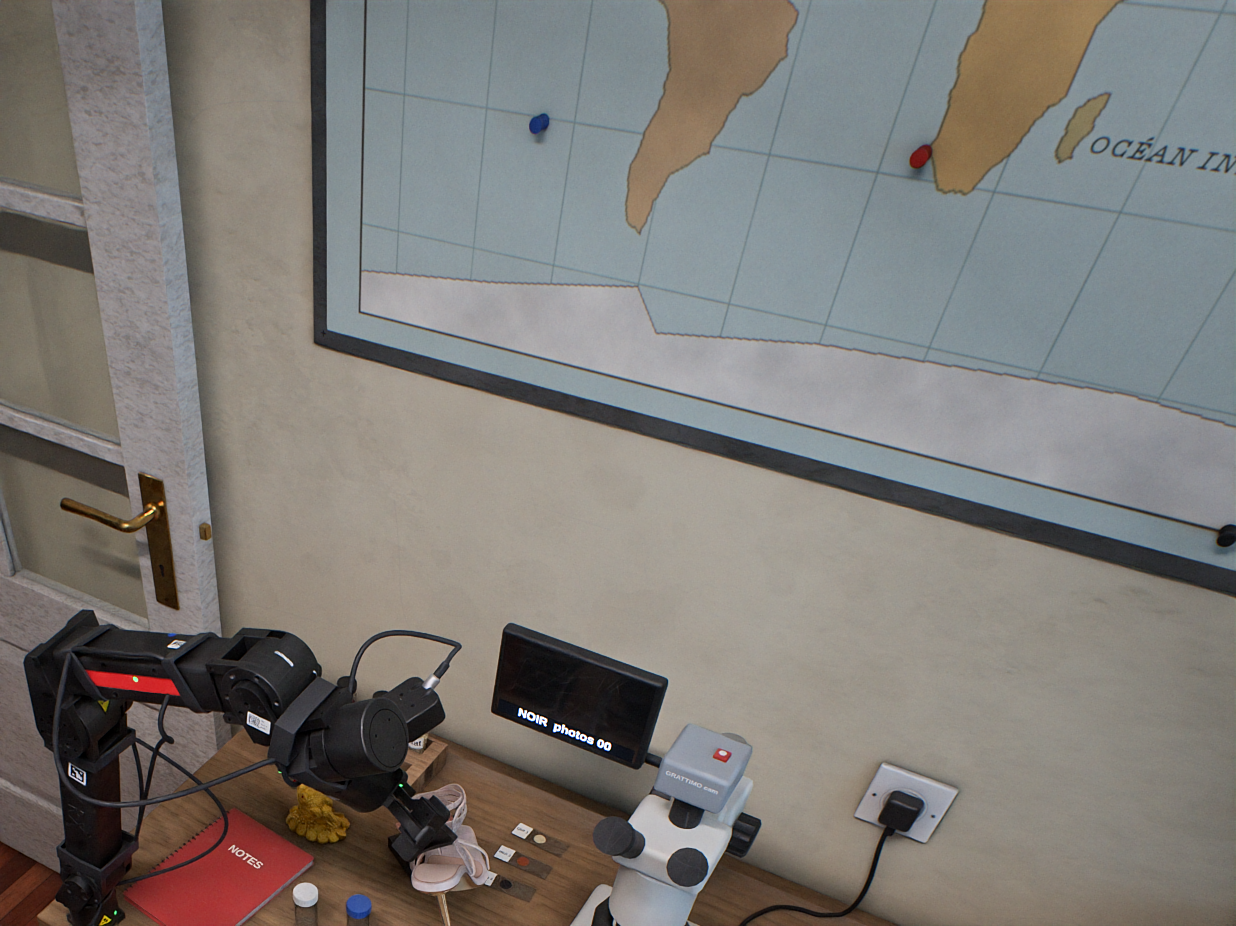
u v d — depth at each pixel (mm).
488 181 1030
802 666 1187
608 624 1293
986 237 850
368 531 1405
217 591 1535
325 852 1424
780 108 869
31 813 2269
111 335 1282
